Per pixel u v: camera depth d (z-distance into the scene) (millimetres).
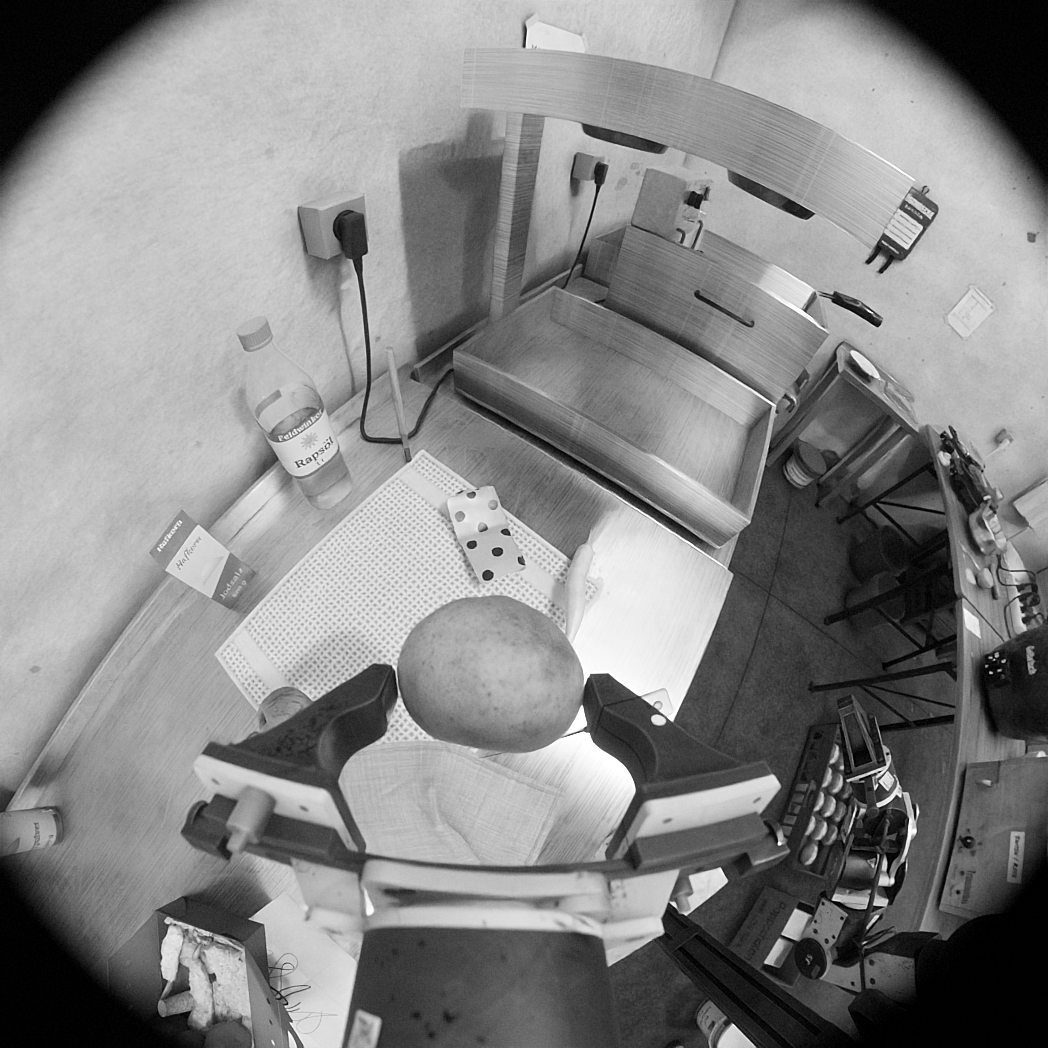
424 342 682
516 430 657
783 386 628
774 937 643
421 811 337
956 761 461
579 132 580
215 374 352
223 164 202
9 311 112
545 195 663
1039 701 356
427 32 224
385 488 536
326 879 62
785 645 1388
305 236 334
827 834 931
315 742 97
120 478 292
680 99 182
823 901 229
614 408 687
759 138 175
